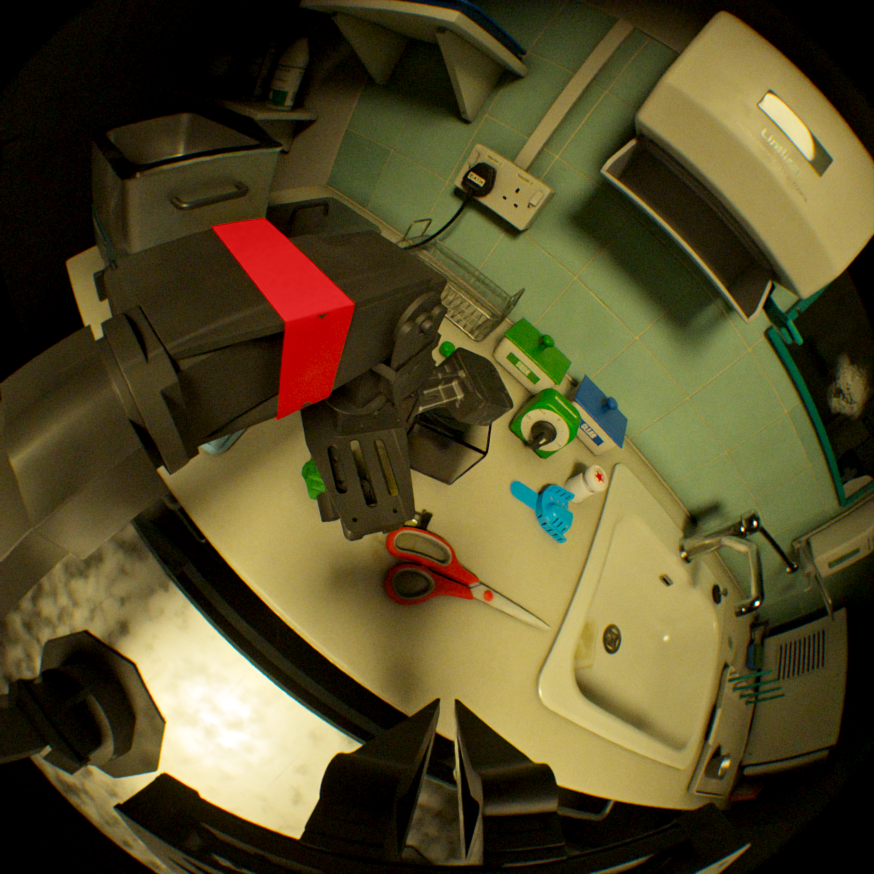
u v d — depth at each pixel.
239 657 0.317
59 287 0.783
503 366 0.529
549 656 0.306
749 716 0.352
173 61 0.448
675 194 0.323
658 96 0.174
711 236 0.325
